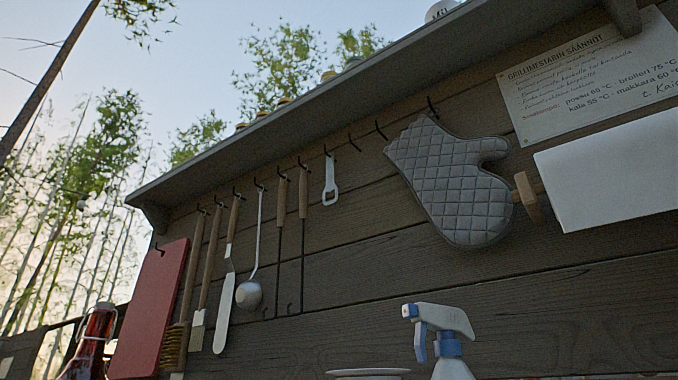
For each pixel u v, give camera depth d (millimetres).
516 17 632
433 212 591
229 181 1088
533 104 610
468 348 512
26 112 7154
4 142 6709
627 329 420
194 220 1121
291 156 962
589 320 445
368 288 650
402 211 677
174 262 1047
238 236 950
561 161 434
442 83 755
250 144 932
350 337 629
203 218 1043
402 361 559
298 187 889
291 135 904
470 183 573
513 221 518
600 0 607
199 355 841
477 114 670
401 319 588
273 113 866
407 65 719
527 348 470
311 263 757
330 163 817
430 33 657
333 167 806
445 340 428
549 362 450
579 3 611
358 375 435
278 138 913
